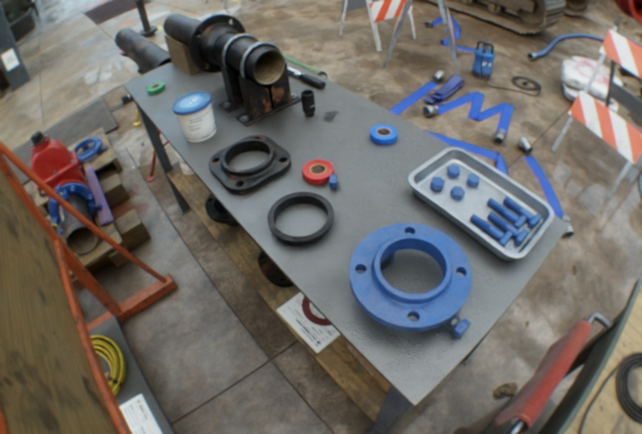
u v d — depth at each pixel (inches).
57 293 36.99
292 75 53.35
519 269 28.05
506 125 96.93
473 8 168.39
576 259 64.84
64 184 66.38
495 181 34.42
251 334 62.63
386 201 34.58
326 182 36.84
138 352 60.66
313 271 30.12
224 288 69.20
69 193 66.89
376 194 35.30
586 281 60.98
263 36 155.02
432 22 152.01
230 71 44.54
